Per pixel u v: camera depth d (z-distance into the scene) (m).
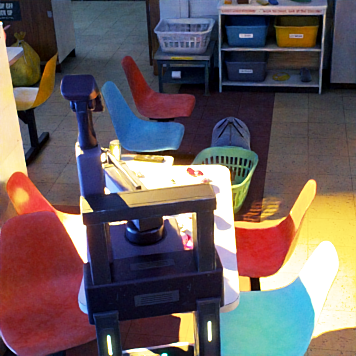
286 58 6.571
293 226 3.355
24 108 5.070
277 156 5.193
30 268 3.069
